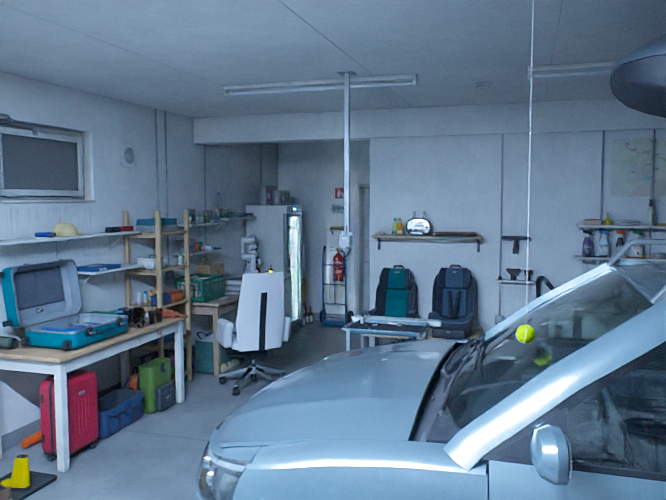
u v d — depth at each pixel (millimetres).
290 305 7940
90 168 5328
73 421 4273
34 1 2820
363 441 2053
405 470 1892
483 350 3145
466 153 6081
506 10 2973
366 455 1961
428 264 6273
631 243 2970
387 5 2892
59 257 4958
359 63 4130
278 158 9239
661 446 2966
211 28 3274
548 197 5884
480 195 6070
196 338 7054
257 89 5101
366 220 9089
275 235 8004
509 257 6031
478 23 3193
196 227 7003
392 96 5467
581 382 1804
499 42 3583
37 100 4703
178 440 4664
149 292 6154
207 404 5480
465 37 3470
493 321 6121
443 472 1858
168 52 3807
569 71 4408
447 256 6210
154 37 3453
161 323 5143
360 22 3169
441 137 6141
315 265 9187
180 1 2825
